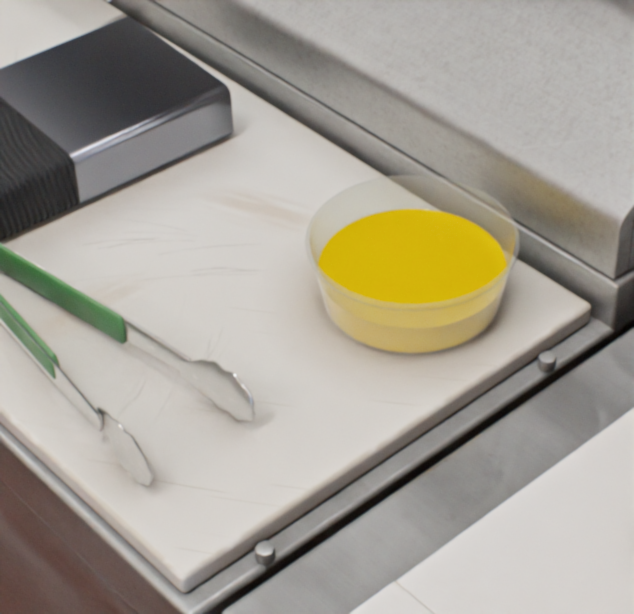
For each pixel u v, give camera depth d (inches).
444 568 30.63
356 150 41.69
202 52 45.26
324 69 41.33
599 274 36.71
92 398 35.08
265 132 42.40
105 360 35.98
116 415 34.67
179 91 41.17
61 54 42.64
